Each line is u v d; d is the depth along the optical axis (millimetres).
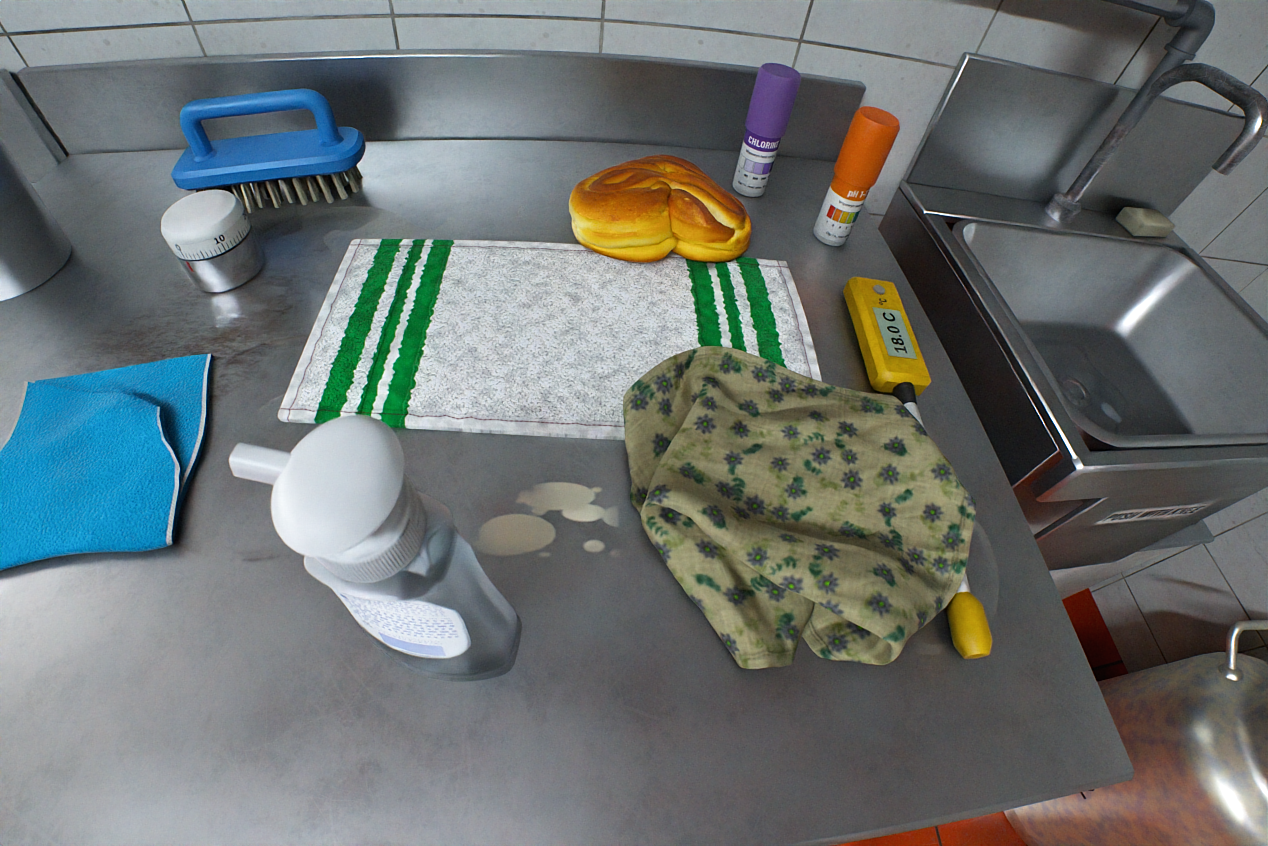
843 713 257
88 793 200
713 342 396
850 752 245
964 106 543
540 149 546
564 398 355
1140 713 712
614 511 316
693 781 234
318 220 452
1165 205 650
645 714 251
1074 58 510
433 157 524
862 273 471
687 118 550
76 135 488
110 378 329
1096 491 426
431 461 324
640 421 336
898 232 647
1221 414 571
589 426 344
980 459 360
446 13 464
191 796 206
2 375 326
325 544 123
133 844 192
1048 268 637
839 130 564
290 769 219
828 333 419
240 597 262
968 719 257
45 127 487
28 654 229
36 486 269
